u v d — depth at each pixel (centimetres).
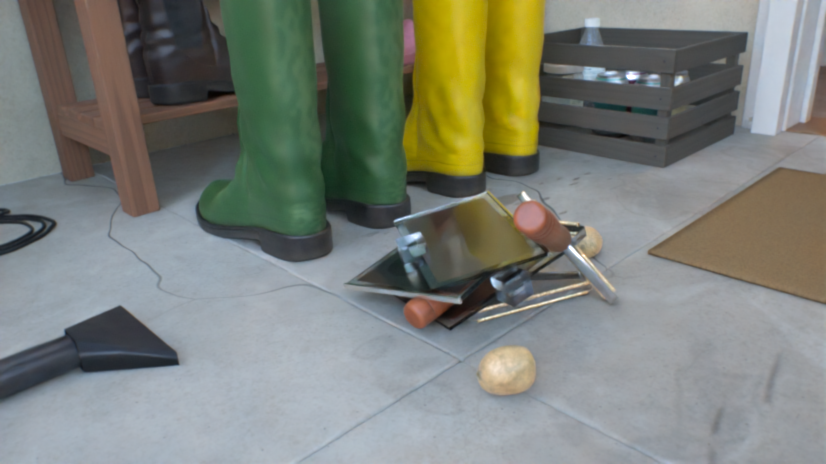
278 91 74.3
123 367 61.5
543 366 59.1
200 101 111.5
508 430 51.2
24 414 56.1
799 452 47.5
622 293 71.2
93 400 57.5
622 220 90.9
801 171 105.4
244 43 73.8
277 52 72.6
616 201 98.1
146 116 103.8
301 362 61.6
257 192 83.0
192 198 109.0
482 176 102.3
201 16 108.6
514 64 104.9
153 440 52.1
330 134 94.3
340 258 83.4
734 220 87.5
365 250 85.4
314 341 65.0
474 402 54.7
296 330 67.1
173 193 112.0
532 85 106.8
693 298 69.4
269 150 77.9
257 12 71.1
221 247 88.7
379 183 89.6
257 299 73.9
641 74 128.7
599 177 109.2
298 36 73.0
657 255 79.2
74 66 125.6
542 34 104.7
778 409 52.1
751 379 55.9
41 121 123.9
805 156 114.7
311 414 54.3
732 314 66.0
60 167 128.2
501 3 102.0
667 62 106.2
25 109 121.6
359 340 64.7
